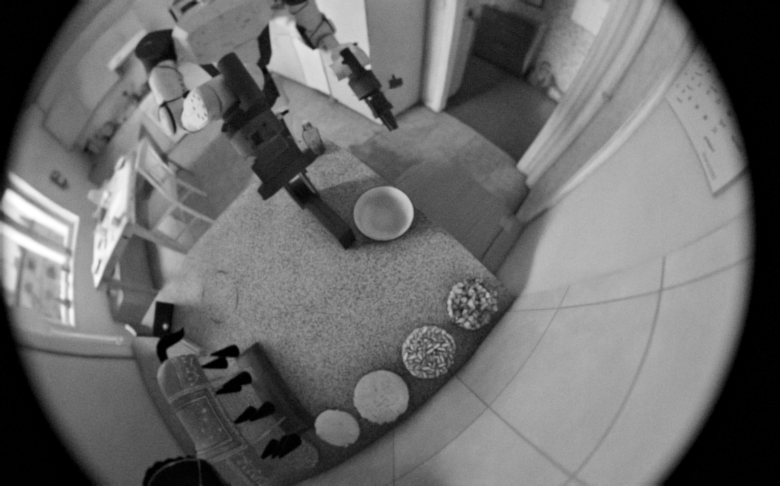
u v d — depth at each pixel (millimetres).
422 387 309
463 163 1519
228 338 351
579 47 1093
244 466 114
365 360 333
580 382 92
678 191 60
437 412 239
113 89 822
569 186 417
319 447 270
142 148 758
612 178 226
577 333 138
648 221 106
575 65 1330
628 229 141
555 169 981
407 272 381
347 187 449
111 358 223
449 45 1086
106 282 680
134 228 800
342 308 366
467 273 373
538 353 174
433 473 124
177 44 231
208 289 389
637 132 163
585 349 113
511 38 1567
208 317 367
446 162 772
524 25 1292
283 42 1468
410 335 331
